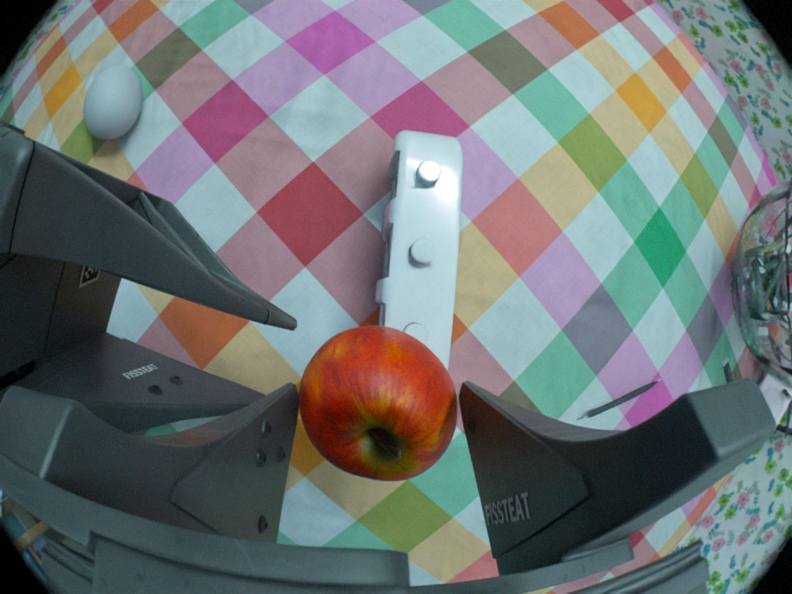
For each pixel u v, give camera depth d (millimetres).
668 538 328
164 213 125
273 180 281
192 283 96
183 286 93
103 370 95
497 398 114
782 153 308
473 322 297
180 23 267
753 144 348
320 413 127
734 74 305
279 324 130
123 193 91
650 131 319
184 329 273
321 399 128
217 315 276
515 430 89
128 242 74
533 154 303
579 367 307
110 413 82
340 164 286
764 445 312
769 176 352
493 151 299
